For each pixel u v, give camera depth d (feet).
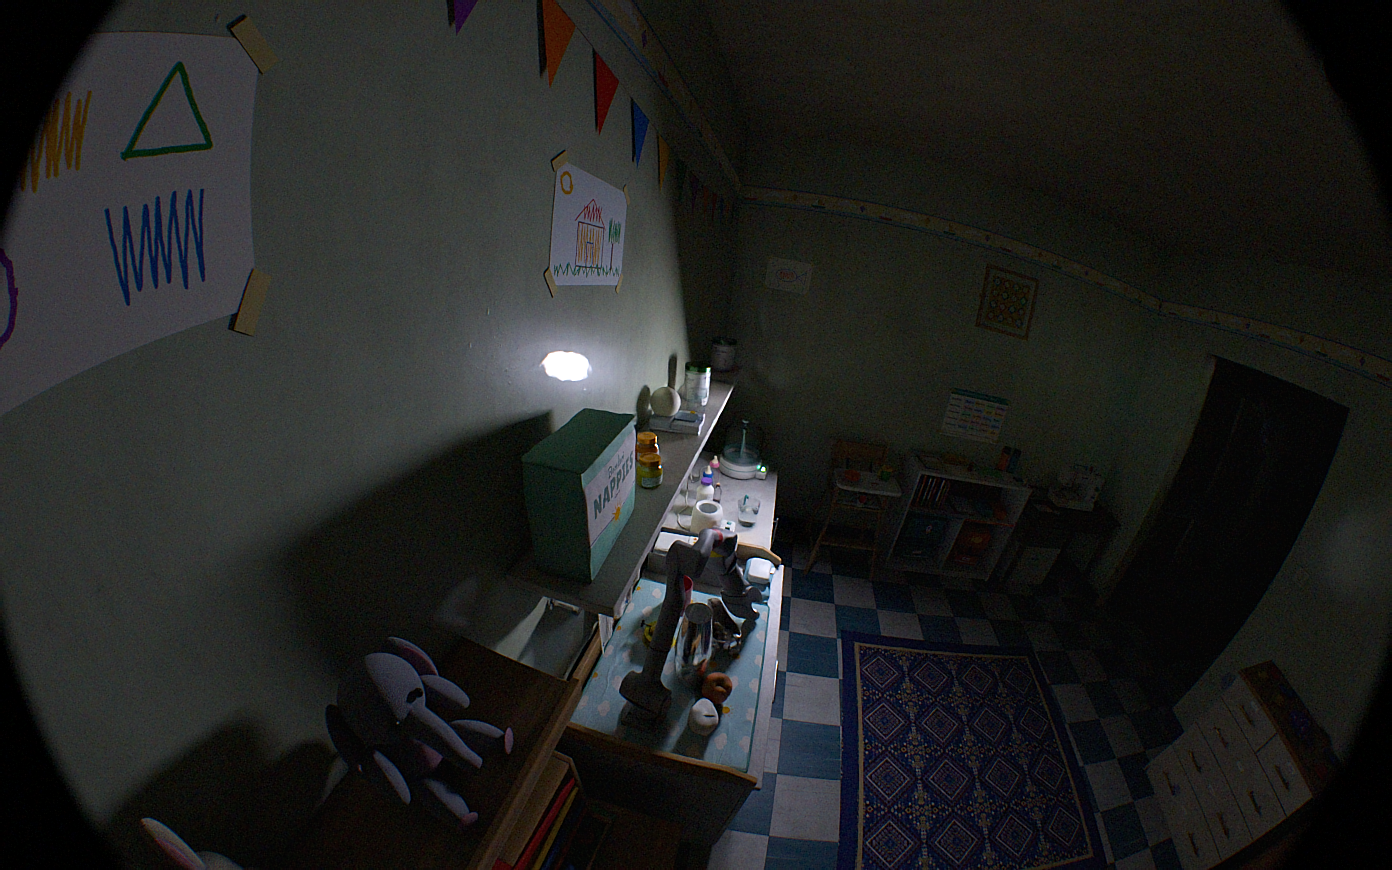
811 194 7.463
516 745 1.164
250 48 0.284
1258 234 2.102
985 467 8.257
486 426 1.680
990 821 3.249
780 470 9.947
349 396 0.951
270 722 0.581
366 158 0.772
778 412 9.414
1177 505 6.664
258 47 0.301
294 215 0.623
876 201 7.202
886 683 5.966
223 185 0.400
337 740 0.637
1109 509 7.467
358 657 0.988
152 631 0.303
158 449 0.376
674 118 3.101
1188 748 2.202
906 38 2.911
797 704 5.651
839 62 3.857
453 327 1.361
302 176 0.602
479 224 1.349
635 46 2.028
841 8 2.684
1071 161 4.146
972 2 1.924
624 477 2.294
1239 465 5.742
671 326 4.430
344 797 0.723
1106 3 1.042
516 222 1.568
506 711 1.291
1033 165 4.980
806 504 10.138
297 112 0.502
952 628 7.122
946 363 8.084
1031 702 5.071
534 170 1.570
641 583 4.207
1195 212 3.079
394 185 0.908
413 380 1.212
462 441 1.531
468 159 1.171
